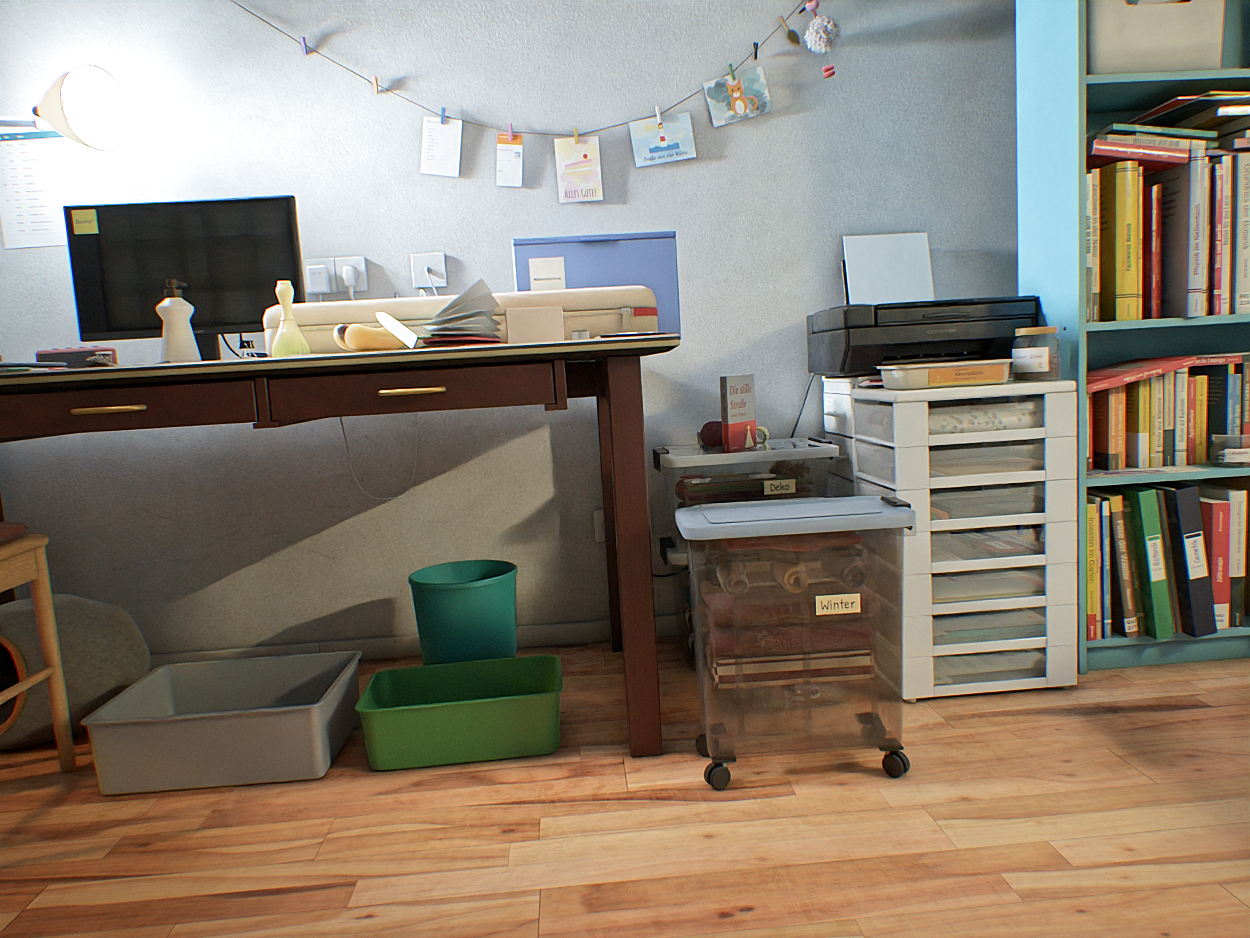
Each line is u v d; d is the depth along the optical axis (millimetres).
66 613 1896
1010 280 2268
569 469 2244
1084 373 1800
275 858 1330
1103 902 1110
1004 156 2233
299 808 1483
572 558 2269
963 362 1710
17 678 2081
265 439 2185
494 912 1164
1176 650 1898
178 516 2191
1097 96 1836
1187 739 1542
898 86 2196
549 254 1821
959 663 1845
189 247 1959
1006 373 1725
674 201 2190
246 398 1464
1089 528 1836
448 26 2110
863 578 1459
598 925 1124
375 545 2232
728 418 1978
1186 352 2043
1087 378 1913
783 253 2222
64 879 1306
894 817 1341
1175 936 1039
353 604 2244
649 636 1575
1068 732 1597
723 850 1279
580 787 1498
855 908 1127
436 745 1603
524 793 1488
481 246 2170
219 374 1437
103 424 1454
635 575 1561
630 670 1580
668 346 1476
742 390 2030
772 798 1422
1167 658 1899
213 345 2033
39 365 1669
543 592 2274
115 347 2138
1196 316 1792
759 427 2191
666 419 2247
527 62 2131
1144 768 1447
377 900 1206
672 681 1973
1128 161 1765
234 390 1462
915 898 1140
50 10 2048
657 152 2166
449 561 2249
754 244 2215
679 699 1865
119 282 1957
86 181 2092
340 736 1703
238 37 2082
